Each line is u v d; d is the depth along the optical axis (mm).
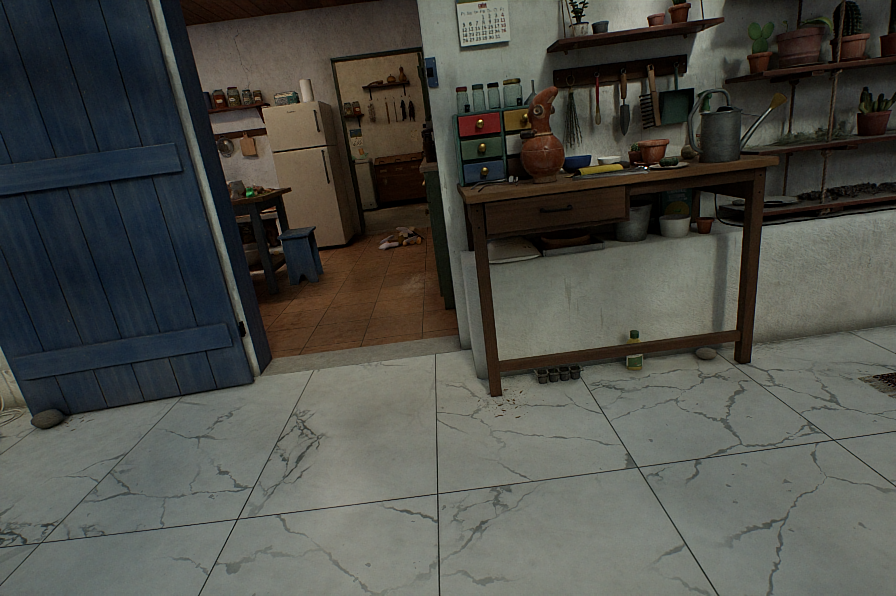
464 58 1923
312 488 1488
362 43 5185
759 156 1670
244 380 2223
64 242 1934
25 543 1398
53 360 2044
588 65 1952
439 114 1985
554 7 1880
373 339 2597
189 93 1972
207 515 1426
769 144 2081
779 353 1923
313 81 5280
